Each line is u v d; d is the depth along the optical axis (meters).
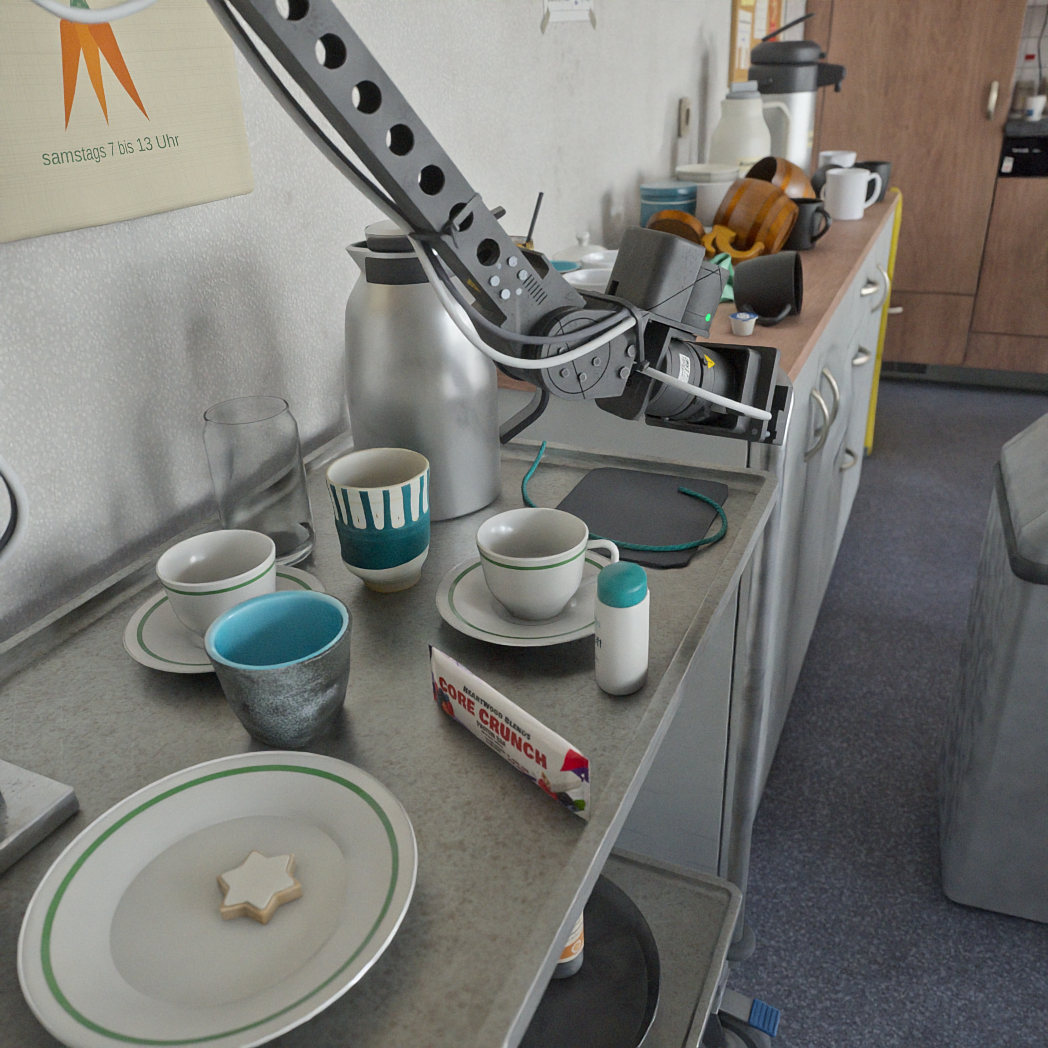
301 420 1.018
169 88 0.711
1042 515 1.180
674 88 2.042
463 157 1.251
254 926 0.454
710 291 0.624
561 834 0.505
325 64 0.486
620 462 0.931
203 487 0.895
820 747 1.801
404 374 0.783
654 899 1.133
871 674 1.999
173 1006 0.416
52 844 0.514
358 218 1.057
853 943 1.409
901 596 2.271
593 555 0.744
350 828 0.502
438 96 1.171
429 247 0.553
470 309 0.557
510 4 1.305
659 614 0.696
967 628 1.562
